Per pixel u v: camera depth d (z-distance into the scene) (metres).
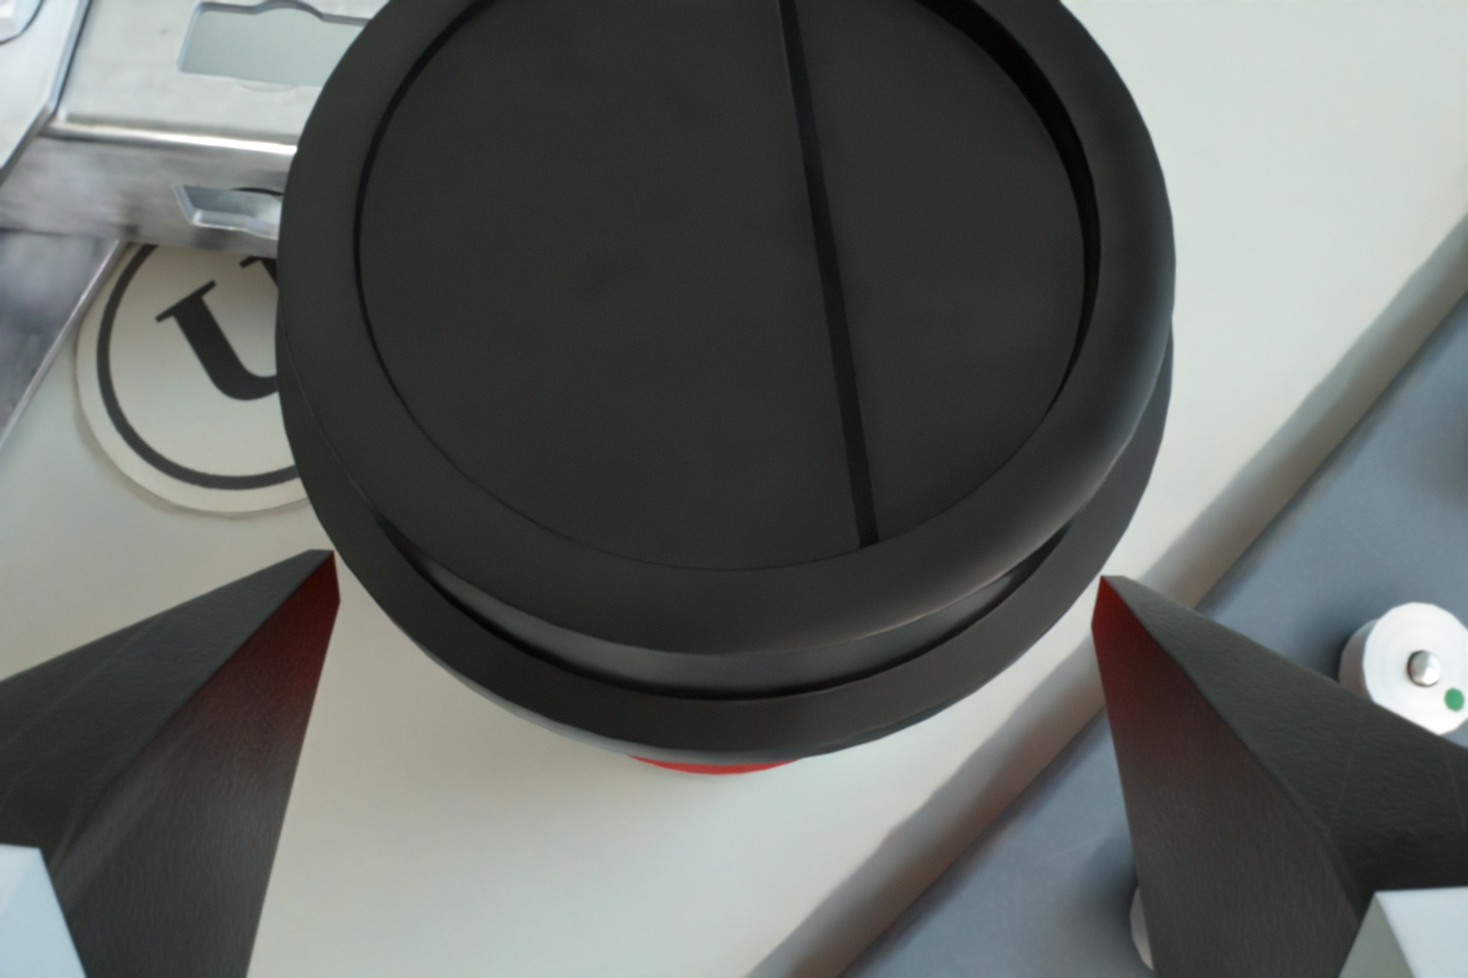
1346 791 0.084
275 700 0.114
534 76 0.120
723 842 0.217
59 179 0.213
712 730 0.117
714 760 0.120
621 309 0.113
